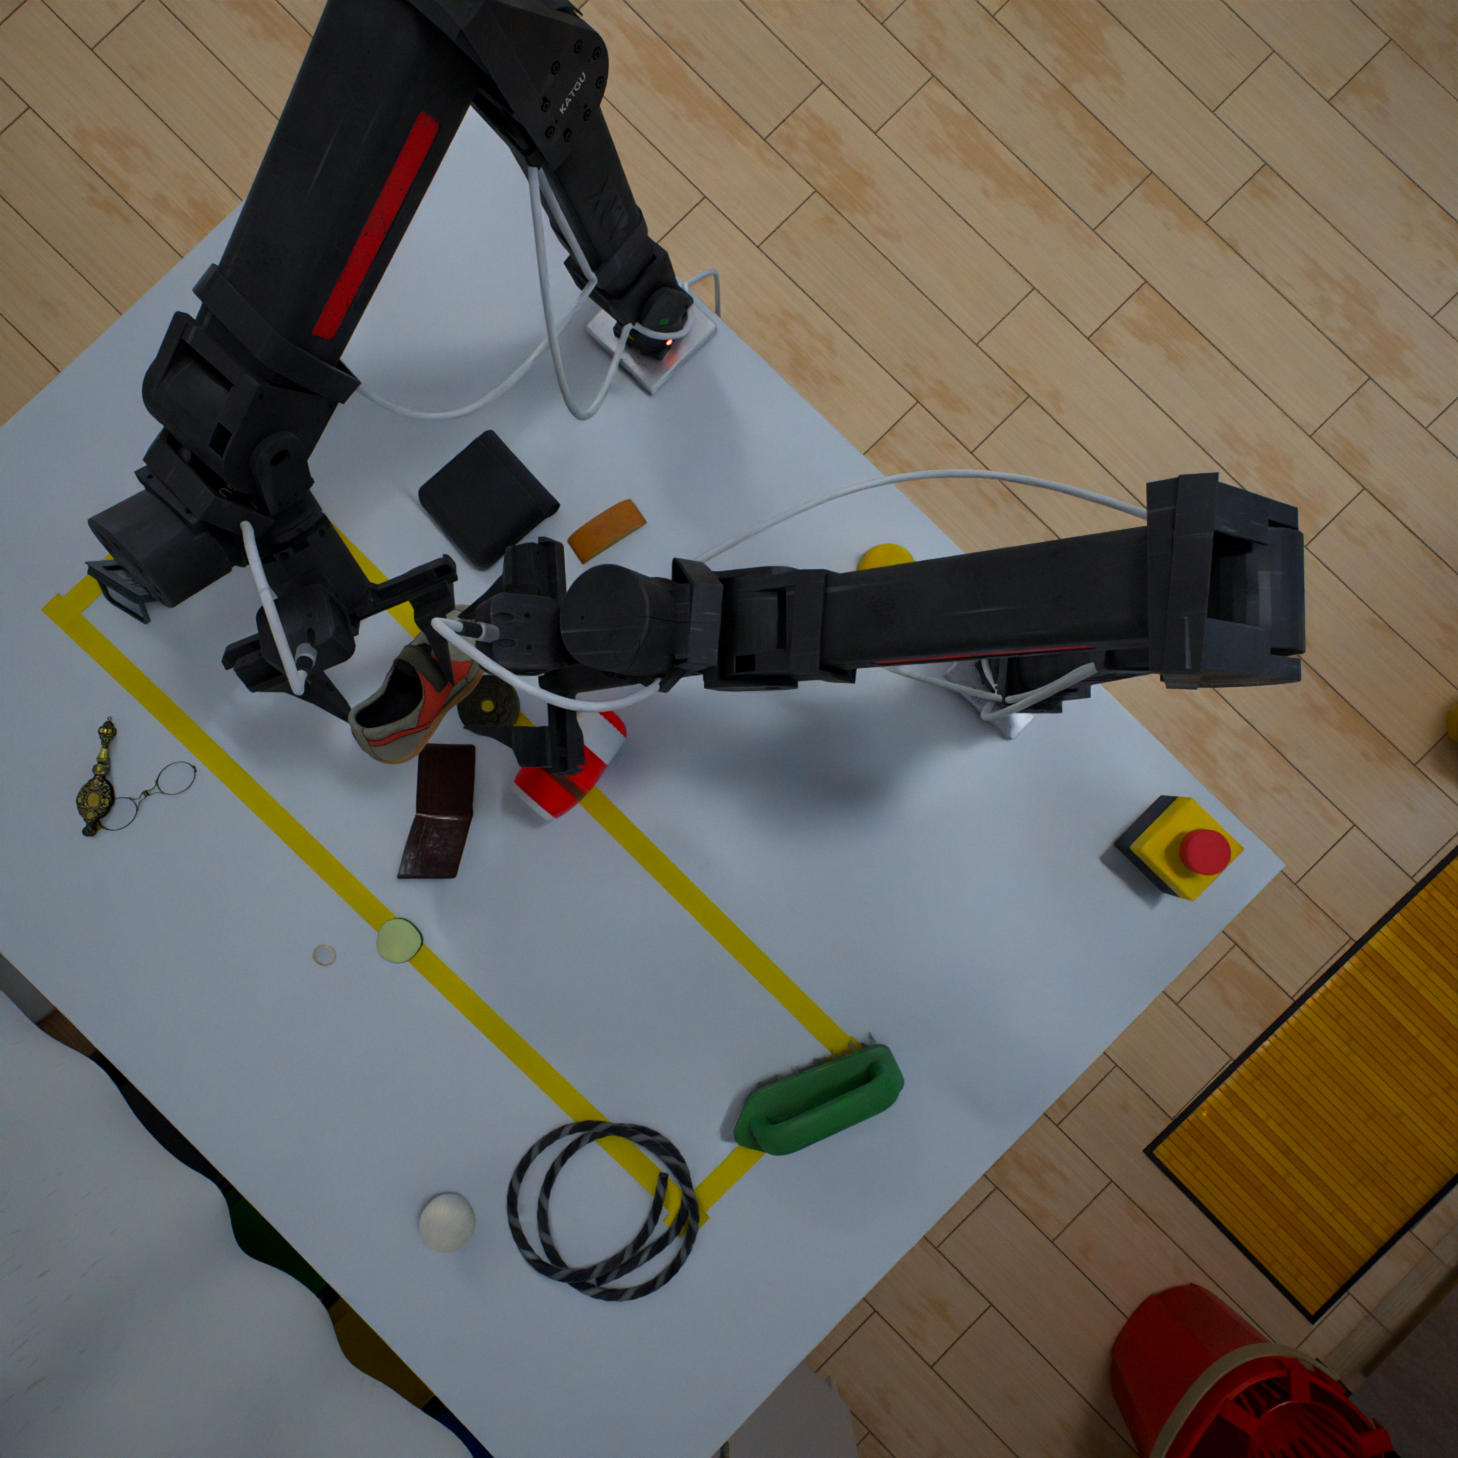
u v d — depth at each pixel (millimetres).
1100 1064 1634
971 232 1692
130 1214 710
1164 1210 1624
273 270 415
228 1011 792
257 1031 792
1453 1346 1455
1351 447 1678
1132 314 1687
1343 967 1637
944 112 1701
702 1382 781
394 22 369
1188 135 1700
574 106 444
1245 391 1681
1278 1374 1336
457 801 795
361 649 805
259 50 1702
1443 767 1655
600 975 794
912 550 809
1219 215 1694
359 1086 790
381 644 805
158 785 798
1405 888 1647
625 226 594
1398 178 1697
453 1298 783
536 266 818
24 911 795
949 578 431
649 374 801
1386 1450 1324
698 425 813
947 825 800
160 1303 688
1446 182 1697
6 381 1677
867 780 801
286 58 1702
